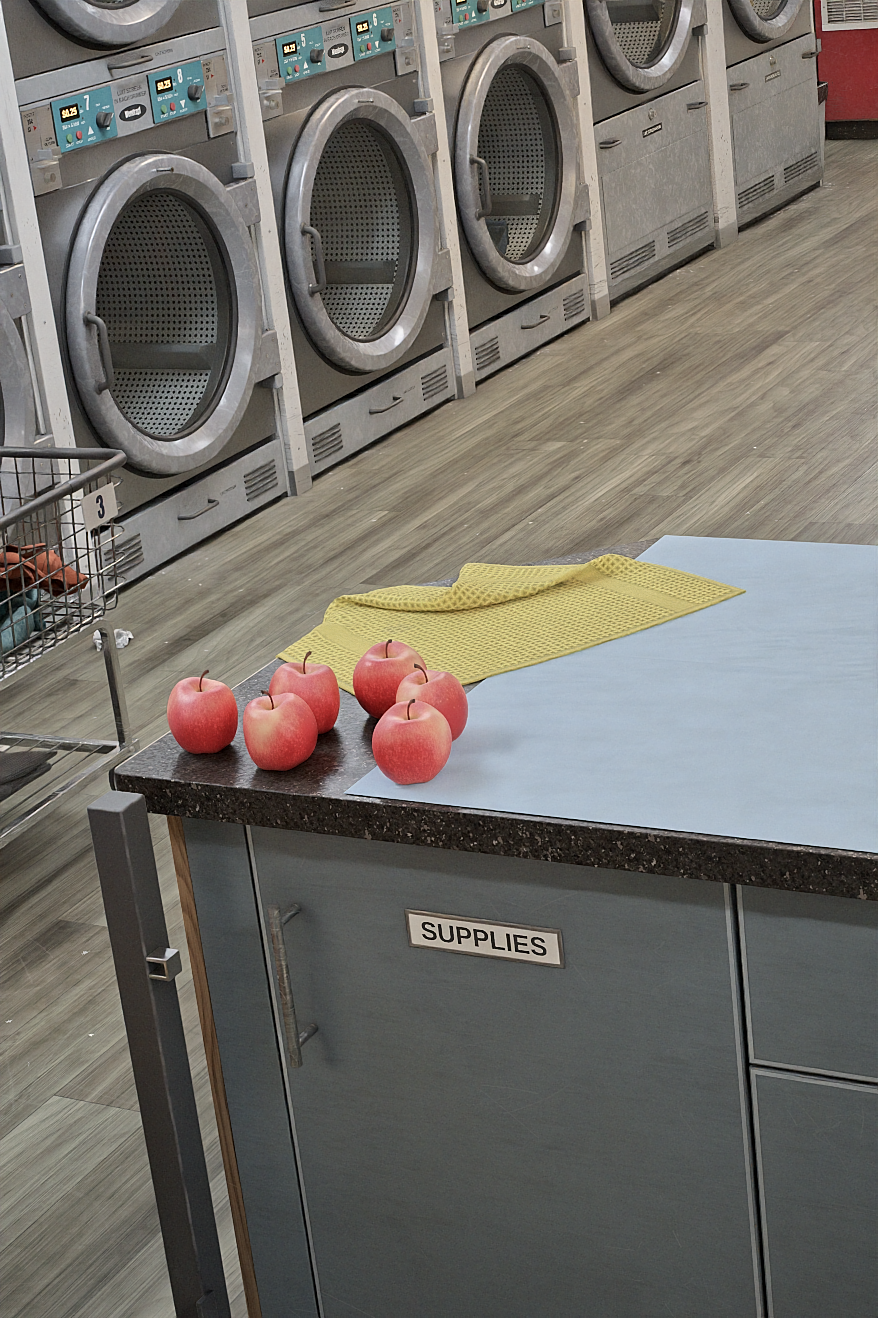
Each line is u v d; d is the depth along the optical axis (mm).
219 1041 2390
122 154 5720
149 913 2252
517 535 5918
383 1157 2342
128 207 5711
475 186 7158
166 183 5825
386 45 6727
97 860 2236
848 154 10531
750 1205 2154
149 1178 3347
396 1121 2318
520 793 2133
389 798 2158
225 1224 3218
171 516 5981
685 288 8348
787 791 2073
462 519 6094
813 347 7360
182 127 5926
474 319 7328
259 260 6254
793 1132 2105
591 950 2136
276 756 2221
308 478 6503
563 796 2116
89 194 5616
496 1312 2346
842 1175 2097
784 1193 2133
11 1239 3242
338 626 2586
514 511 6109
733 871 2002
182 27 5896
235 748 2312
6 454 4467
